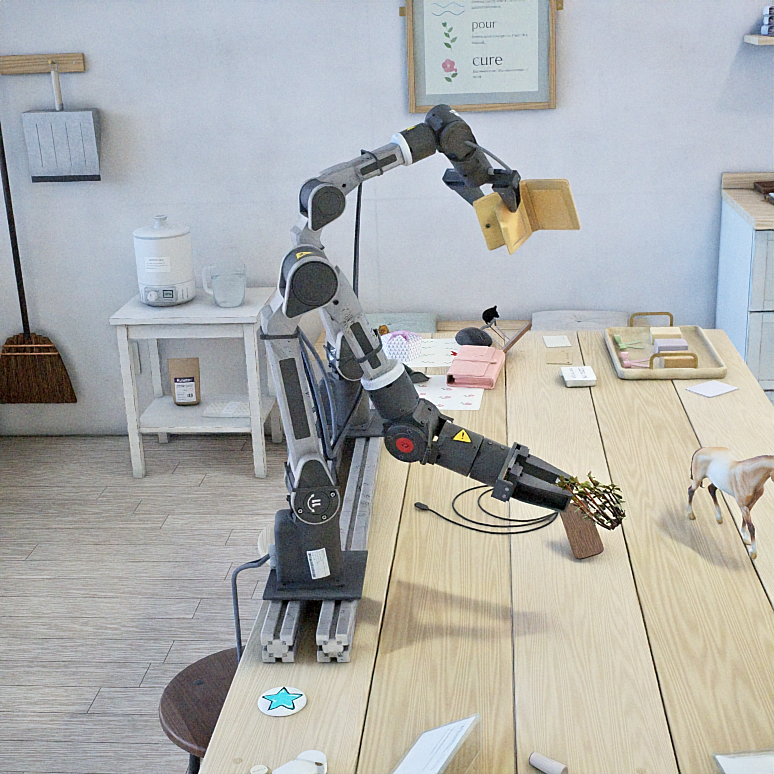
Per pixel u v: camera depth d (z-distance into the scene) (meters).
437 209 3.930
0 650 2.917
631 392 2.342
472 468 1.500
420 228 3.957
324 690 1.390
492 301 4.016
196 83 3.868
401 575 1.654
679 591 1.580
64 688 2.744
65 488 3.866
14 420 4.329
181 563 3.324
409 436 1.500
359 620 1.540
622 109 3.770
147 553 3.392
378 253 3.998
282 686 1.402
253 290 4.008
